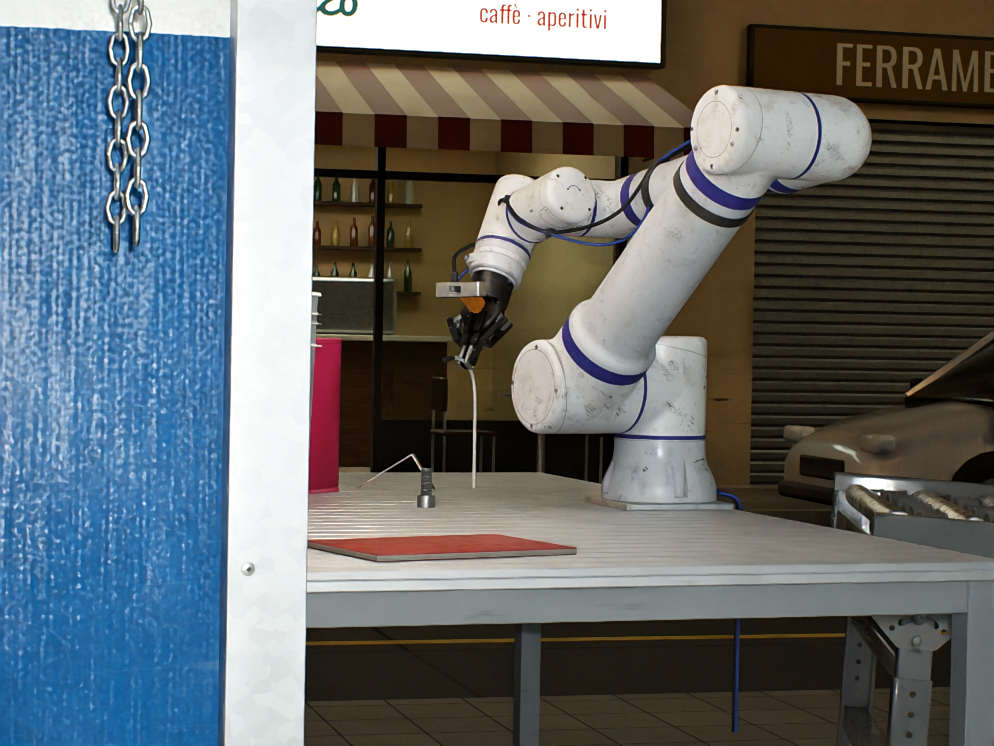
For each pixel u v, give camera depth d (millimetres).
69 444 1869
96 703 1878
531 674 4805
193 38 1888
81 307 1869
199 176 1892
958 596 3043
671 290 3592
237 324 1858
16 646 1861
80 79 1866
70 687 1873
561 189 3845
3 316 1854
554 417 3750
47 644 1867
